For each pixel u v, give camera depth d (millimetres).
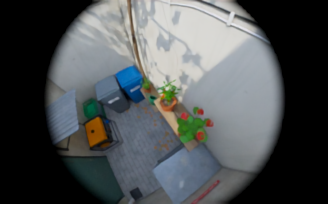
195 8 357
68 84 1478
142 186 1578
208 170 924
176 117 1004
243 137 495
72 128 789
